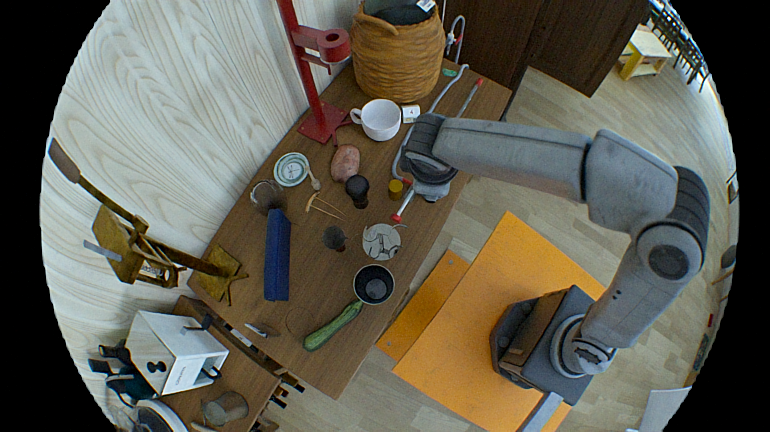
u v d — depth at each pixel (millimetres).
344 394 1370
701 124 2054
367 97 883
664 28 2034
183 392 601
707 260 1516
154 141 439
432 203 776
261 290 705
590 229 1639
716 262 1494
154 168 468
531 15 1021
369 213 768
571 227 1644
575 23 1352
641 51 1670
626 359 1355
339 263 729
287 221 725
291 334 673
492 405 634
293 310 691
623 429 1155
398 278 717
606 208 173
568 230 1639
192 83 458
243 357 649
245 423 588
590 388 1320
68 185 257
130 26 247
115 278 442
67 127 210
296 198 781
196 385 536
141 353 415
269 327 673
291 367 646
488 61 1402
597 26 1265
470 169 276
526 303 672
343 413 1334
